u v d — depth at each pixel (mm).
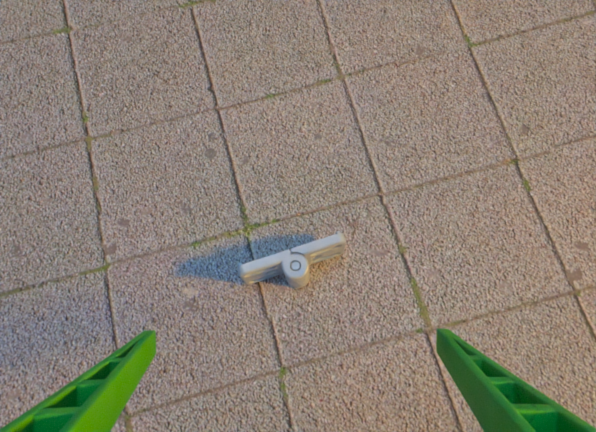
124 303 301
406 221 309
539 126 324
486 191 313
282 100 337
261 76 343
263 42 351
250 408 281
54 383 289
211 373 287
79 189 324
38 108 342
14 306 303
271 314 296
